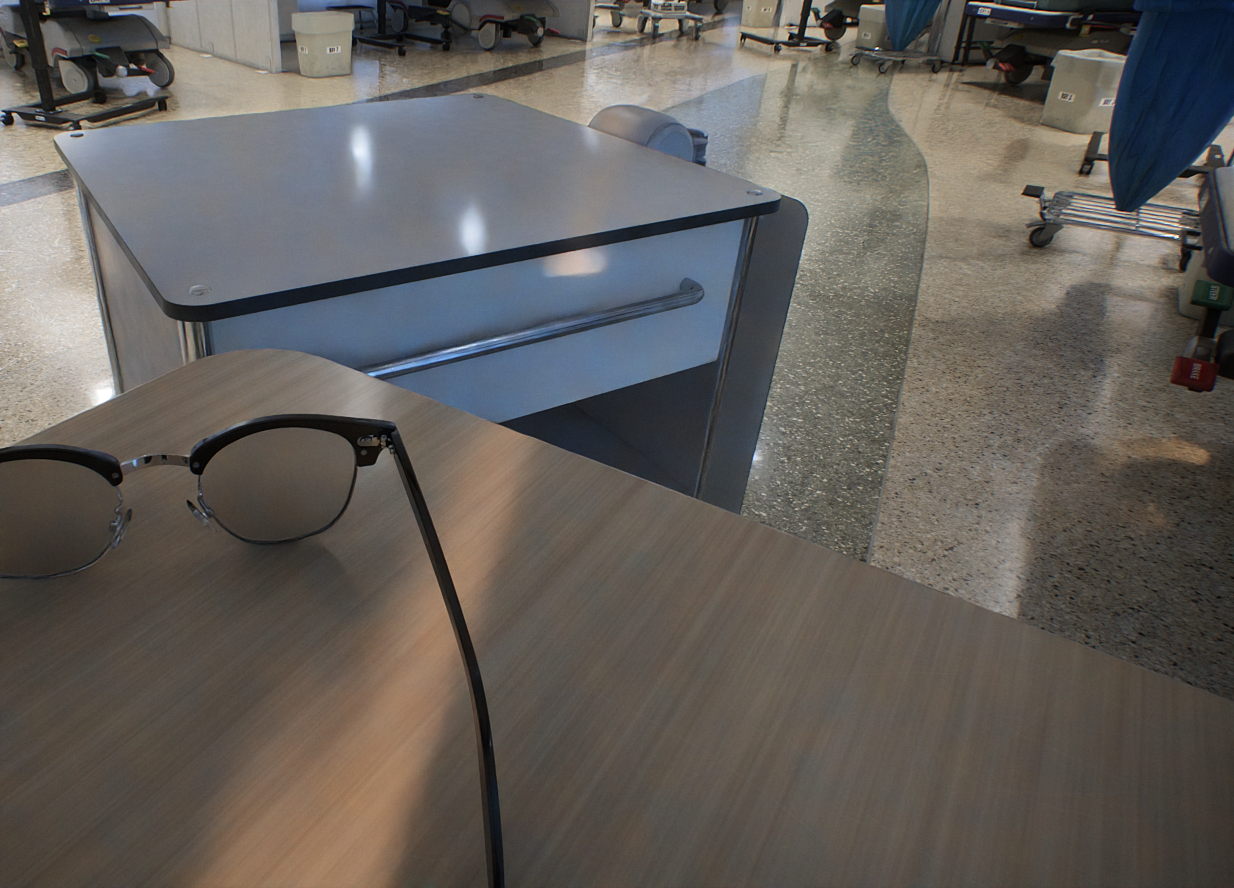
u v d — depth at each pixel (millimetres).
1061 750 218
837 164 4166
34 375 2189
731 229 645
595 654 244
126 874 186
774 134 4694
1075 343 2467
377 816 199
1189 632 1475
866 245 3160
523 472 321
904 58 6521
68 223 3208
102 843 192
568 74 6216
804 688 234
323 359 397
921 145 4548
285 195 610
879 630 253
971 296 2757
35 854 189
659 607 261
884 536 1687
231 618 253
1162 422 2088
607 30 8486
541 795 205
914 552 1646
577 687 233
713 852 193
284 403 362
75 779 206
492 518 297
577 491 311
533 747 216
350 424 267
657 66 6621
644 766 212
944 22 6521
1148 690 236
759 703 229
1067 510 1771
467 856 191
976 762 214
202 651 242
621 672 238
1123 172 3037
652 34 7938
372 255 510
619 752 215
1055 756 216
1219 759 217
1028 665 243
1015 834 198
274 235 537
